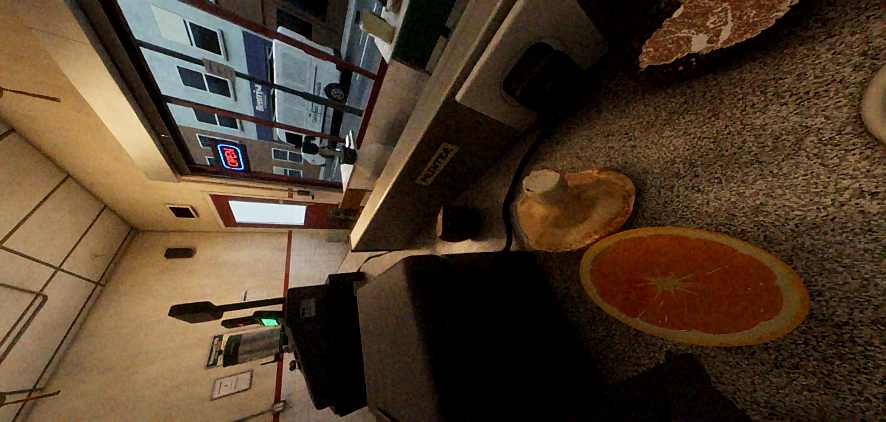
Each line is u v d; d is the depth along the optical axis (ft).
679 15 0.332
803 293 0.263
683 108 0.428
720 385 0.376
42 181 6.044
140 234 9.719
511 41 0.430
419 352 0.369
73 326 7.137
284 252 12.060
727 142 0.382
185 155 7.210
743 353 0.359
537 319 0.517
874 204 0.283
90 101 4.878
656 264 0.358
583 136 0.578
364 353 0.636
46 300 6.246
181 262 9.728
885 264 0.276
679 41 0.340
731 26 0.309
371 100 6.983
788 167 0.333
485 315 0.450
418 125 0.639
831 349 0.301
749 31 0.302
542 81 0.449
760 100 0.357
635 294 0.381
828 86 0.311
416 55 3.197
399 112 7.427
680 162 0.428
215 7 4.466
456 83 0.508
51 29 3.846
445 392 0.331
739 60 0.376
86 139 5.959
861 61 0.293
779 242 0.337
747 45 0.332
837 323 0.298
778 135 0.342
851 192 0.295
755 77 0.362
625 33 0.493
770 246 0.343
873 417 0.277
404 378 0.410
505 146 0.755
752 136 0.361
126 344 7.567
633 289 0.383
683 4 0.326
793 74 0.334
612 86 0.529
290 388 8.686
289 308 1.831
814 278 0.313
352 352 1.780
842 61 0.304
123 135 5.665
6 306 5.435
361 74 6.237
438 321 0.391
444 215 0.838
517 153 0.751
